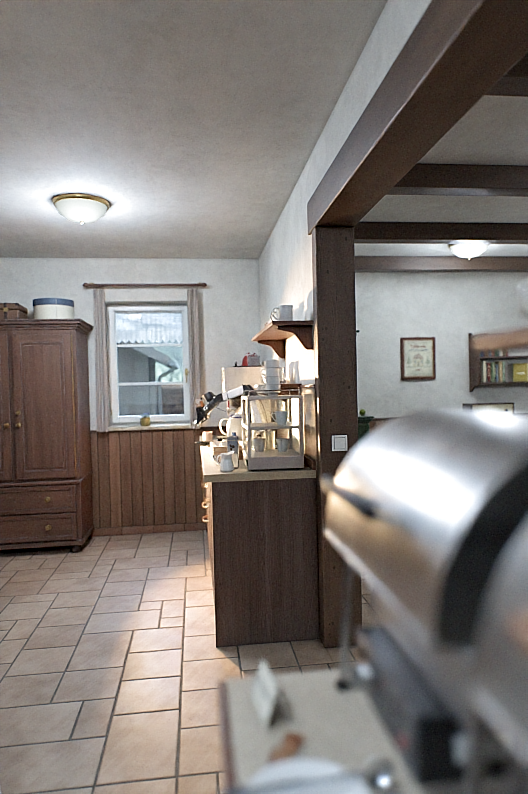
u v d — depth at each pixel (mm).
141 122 2595
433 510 529
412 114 1714
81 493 4780
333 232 2903
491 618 389
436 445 632
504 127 2741
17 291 5170
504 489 474
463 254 4978
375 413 6068
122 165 3087
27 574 4252
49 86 2274
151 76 2216
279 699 787
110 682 2660
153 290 5317
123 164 3074
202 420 4302
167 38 1979
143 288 5306
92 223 4150
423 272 6102
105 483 5293
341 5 1830
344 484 798
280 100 2424
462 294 6161
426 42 1494
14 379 4643
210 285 5381
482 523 473
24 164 3047
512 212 4133
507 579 388
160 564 4407
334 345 2915
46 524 4703
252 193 3582
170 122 2601
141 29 1927
